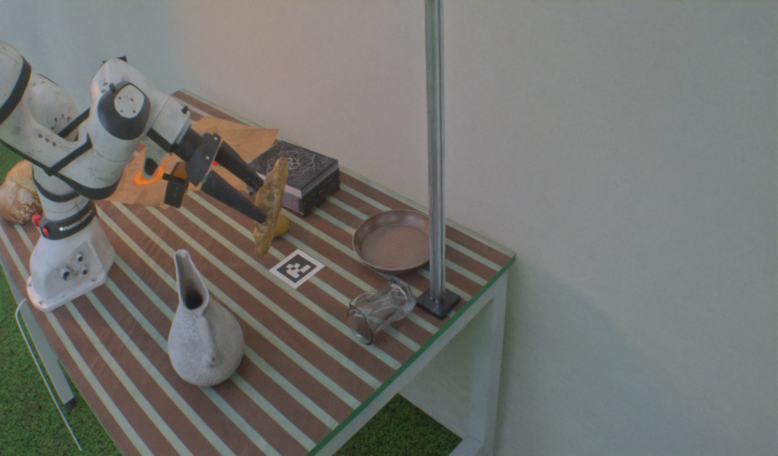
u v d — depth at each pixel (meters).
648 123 0.975
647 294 1.115
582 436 1.401
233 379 1.008
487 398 1.394
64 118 0.995
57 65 3.170
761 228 0.892
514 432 1.579
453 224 1.308
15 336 2.130
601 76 1.002
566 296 1.263
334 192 1.418
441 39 0.873
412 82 1.317
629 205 1.068
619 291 1.160
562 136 1.110
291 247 1.272
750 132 0.846
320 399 0.973
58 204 1.114
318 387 0.992
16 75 0.786
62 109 0.991
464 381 1.637
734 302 0.981
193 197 1.432
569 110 1.076
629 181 1.048
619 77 0.978
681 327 1.086
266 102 1.744
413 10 1.229
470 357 1.576
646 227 1.060
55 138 0.931
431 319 1.100
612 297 1.178
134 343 1.073
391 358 1.034
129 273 1.227
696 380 1.104
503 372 1.508
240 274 1.213
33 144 0.882
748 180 0.880
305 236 1.298
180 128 1.017
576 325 1.276
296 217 1.351
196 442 0.909
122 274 1.225
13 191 1.359
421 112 1.337
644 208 1.047
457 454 1.459
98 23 2.450
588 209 1.136
